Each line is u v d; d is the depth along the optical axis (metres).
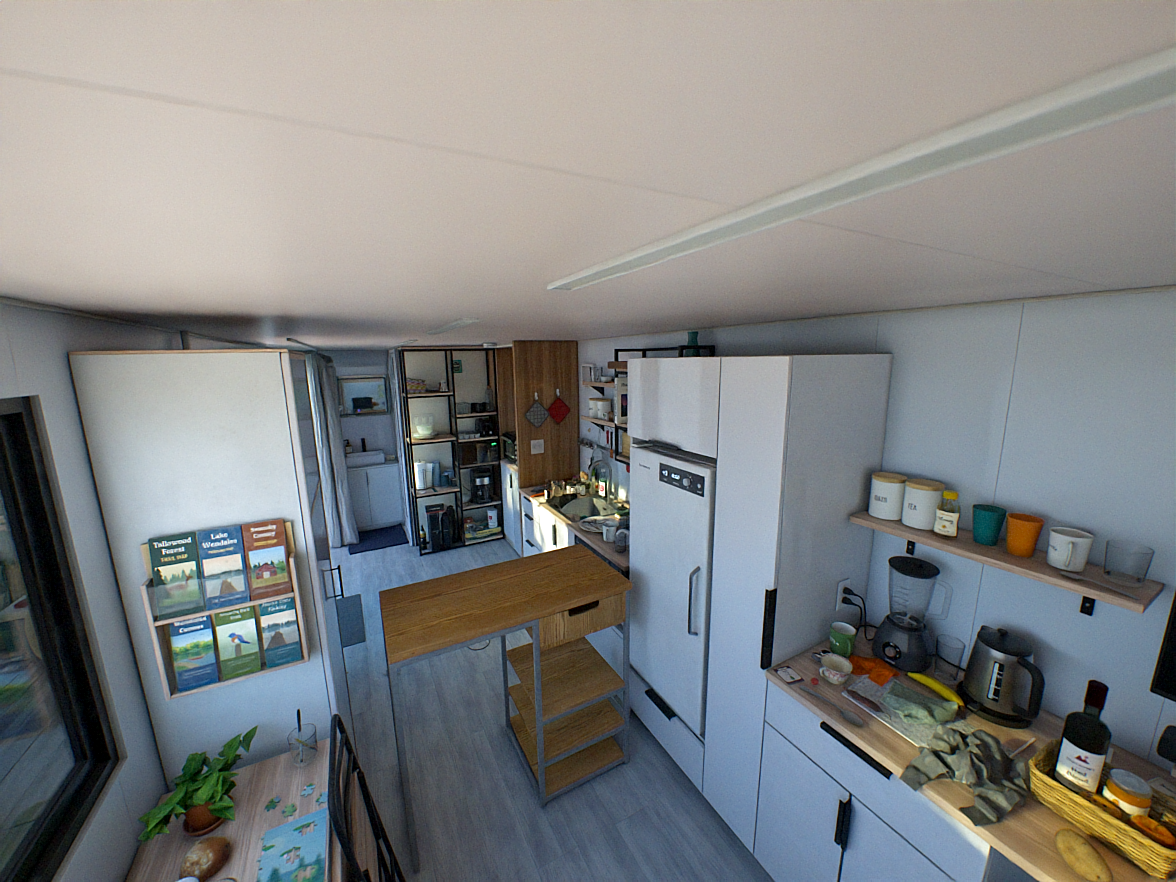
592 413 3.362
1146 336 1.050
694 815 1.893
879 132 0.299
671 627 1.956
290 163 0.330
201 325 1.607
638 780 2.061
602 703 2.213
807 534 1.484
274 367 1.269
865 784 1.217
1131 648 1.117
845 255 0.678
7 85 0.224
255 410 1.263
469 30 0.200
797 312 1.589
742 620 1.580
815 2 0.187
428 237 0.541
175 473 1.198
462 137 0.299
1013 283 0.968
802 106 0.267
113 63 0.212
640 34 0.205
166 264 0.641
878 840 1.196
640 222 0.498
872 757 1.188
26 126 0.264
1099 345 1.122
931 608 1.536
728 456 1.565
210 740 1.329
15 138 0.277
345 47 0.209
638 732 2.331
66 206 0.398
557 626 1.826
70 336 1.087
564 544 2.956
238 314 1.295
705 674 1.817
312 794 1.257
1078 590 1.062
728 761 1.715
